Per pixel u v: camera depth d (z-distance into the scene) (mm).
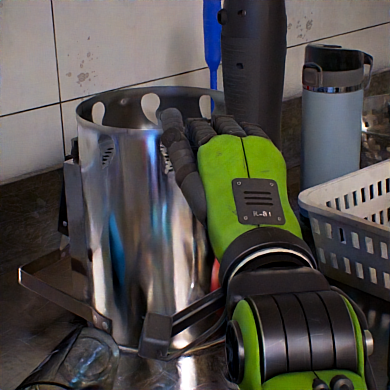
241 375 549
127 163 908
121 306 971
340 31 1560
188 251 940
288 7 1454
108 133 906
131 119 1059
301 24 1486
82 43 1194
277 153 678
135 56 1260
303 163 1258
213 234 642
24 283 1068
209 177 659
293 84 1508
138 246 937
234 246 612
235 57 794
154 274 945
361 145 1375
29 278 1060
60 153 1211
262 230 616
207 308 606
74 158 1030
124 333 981
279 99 817
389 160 1248
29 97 1157
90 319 1019
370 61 1233
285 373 532
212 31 1157
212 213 646
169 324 586
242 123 728
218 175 656
